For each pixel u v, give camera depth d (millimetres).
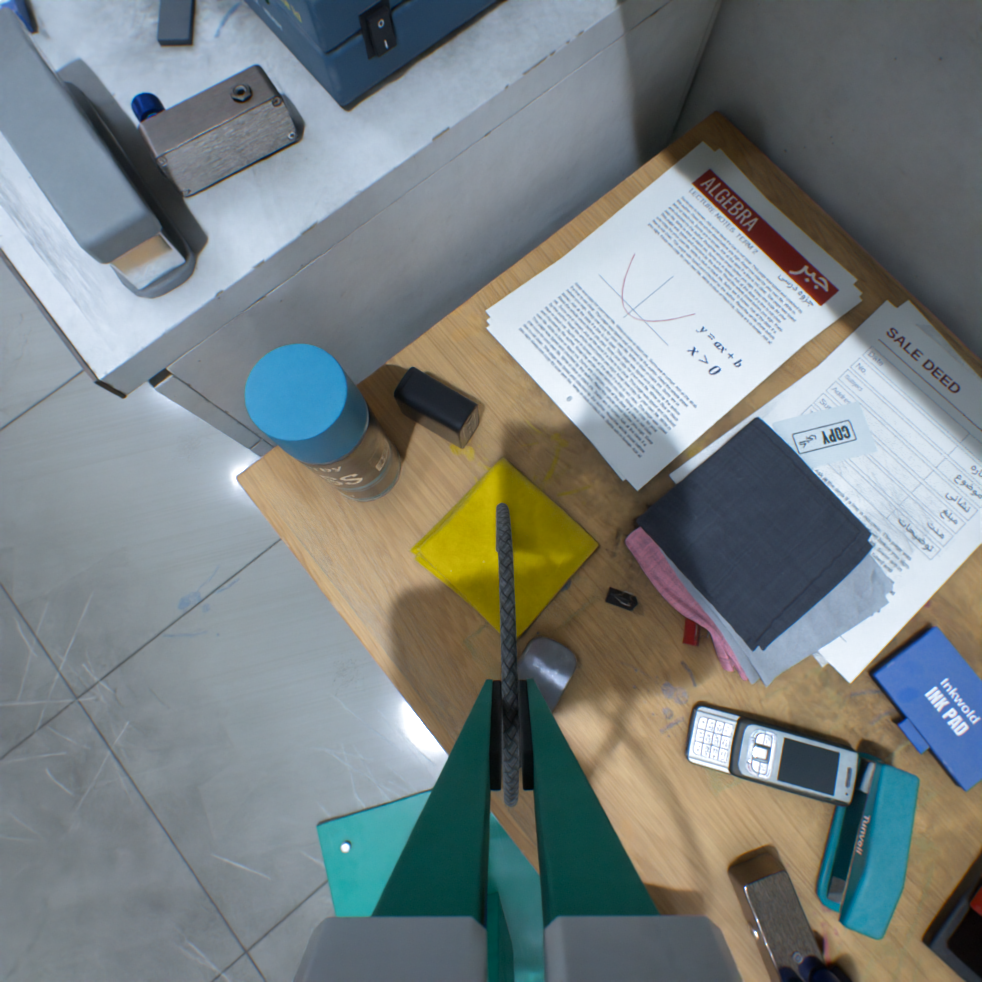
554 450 553
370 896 1139
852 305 575
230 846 1170
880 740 503
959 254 531
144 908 1149
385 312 581
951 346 569
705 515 524
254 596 1261
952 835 489
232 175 428
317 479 550
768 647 507
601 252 585
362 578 532
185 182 411
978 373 564
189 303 410
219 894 1154
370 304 551
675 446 547
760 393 562
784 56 541
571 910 65
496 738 112
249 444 612
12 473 1316
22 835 1176
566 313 573
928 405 556
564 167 591
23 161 350
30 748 1207
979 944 464
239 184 427
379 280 530
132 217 350
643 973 54
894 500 540
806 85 542
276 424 354
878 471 545
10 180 429
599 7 453
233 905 1150
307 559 536
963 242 522
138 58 447
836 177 577
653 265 582
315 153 431
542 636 507
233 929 1142
